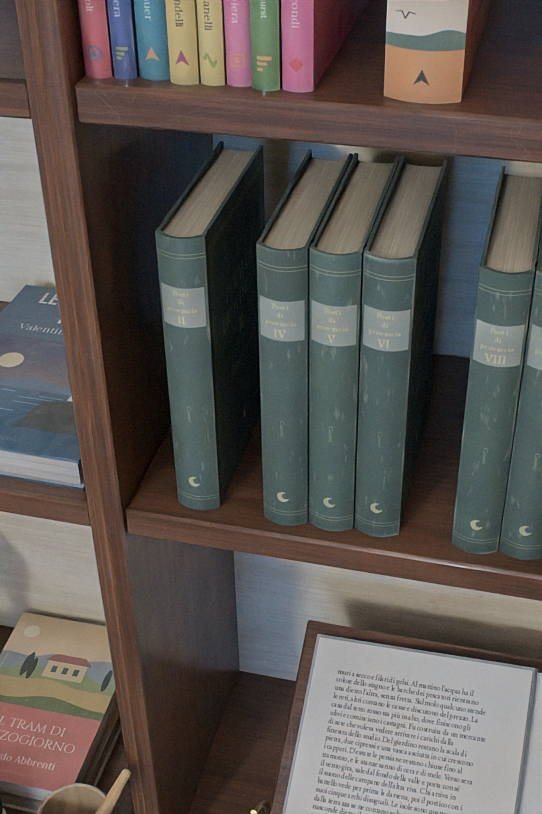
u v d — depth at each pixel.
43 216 0.923
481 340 0.632
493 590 0.718
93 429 0.717
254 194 0.738
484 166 0.804
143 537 0.810
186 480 0.747
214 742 1.117
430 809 0.932
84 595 1.183
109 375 0.701
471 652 0.993
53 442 0.778
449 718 0.958
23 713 1.096
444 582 0.725
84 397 0.705
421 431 0.799
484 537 0.711
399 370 0.659
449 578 0.722
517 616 1.046
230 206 0.686
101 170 0.644
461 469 0.690
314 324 0.655
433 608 1.067
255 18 0.555
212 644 1.055
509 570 0.708
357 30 0.648
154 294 0.763
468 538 0.715
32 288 0.945
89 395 0.702
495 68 0.595
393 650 0.992
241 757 1.102
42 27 0.569
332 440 0.696
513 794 0.922
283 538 0.738
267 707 1.150
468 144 0.554
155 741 0.911
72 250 0.643
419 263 0.636
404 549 0.725
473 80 0.582
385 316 0.637
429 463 0.793
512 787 0.924
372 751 0.962
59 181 0.618
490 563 0.713
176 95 0.577
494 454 0.673
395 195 0.686
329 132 0.568
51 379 0.838
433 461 0.795
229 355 0.731
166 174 0.753
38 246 0.941
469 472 0.686
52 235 0.641
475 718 0.953
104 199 0.654
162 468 0.794
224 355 0.719
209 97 0.574
